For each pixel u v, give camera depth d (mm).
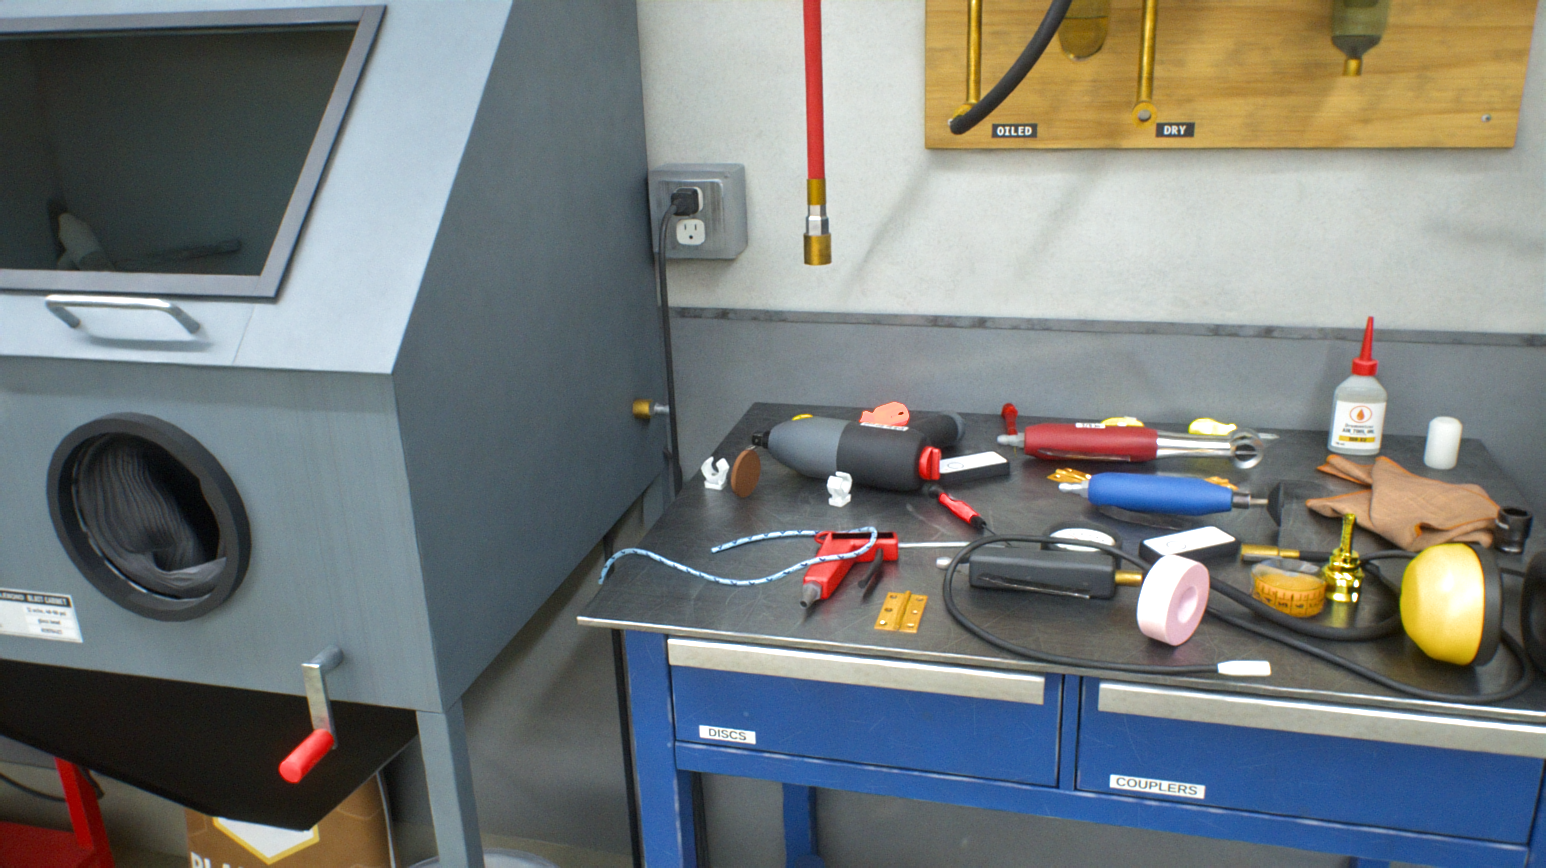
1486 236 1330
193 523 1228
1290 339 1418
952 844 1779
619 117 1415
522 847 1993
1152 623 992
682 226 1490
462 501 1114
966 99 1341
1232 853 1669
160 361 1037
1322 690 943
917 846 1796
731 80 1478
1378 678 947
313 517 1067
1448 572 933
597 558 1763
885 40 1417
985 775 1079
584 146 1326
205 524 1253
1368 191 1344
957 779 1088
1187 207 1397
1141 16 1272
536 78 1208
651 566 1182
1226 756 1014
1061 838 1729
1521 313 1348
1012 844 1753
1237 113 1334
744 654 1058
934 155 1448
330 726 1097
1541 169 1295
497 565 1187
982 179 1444
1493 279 1343
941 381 1542
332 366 997
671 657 1078
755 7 1442
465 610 1131
